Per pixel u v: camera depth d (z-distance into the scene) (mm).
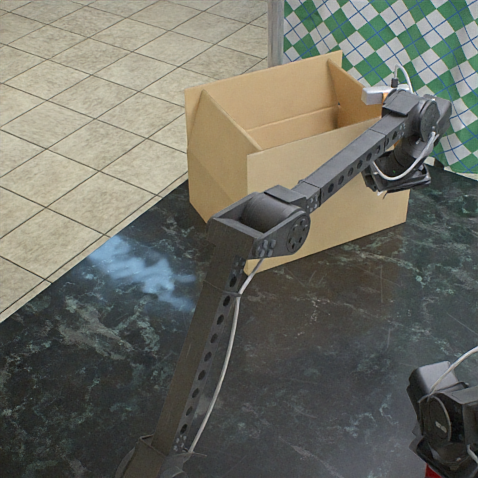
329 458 1370
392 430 1413
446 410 1024
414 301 1662
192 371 1088
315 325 1613
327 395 1475
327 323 1617
